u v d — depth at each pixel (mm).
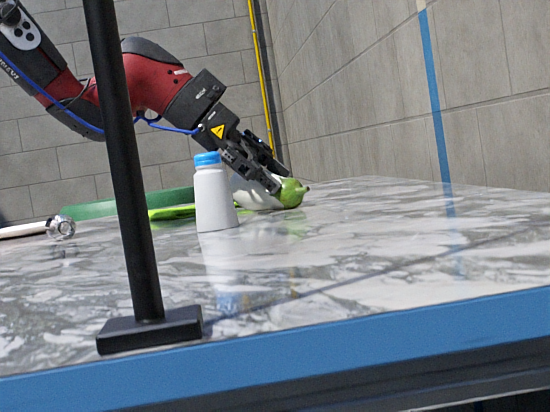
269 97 5909
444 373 566
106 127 562
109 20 558
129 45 1548
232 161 1532
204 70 1581
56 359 559
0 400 534
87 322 684
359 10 2578
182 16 5852
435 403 559
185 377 539
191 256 1045
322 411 555
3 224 5868
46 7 5805
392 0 2130
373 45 2452
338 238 989
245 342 540
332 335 543
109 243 1445
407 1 1982
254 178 1547
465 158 1715
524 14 1288
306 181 5033
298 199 1562
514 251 701
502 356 560
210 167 1363
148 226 569
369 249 852
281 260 875
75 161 5869
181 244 1222
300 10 4025
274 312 602
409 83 2089
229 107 5899
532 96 1308
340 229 1084
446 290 583
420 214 1113
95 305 768
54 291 915
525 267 622
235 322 588
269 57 5894
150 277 567
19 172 5855
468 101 1636
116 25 562
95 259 1201
